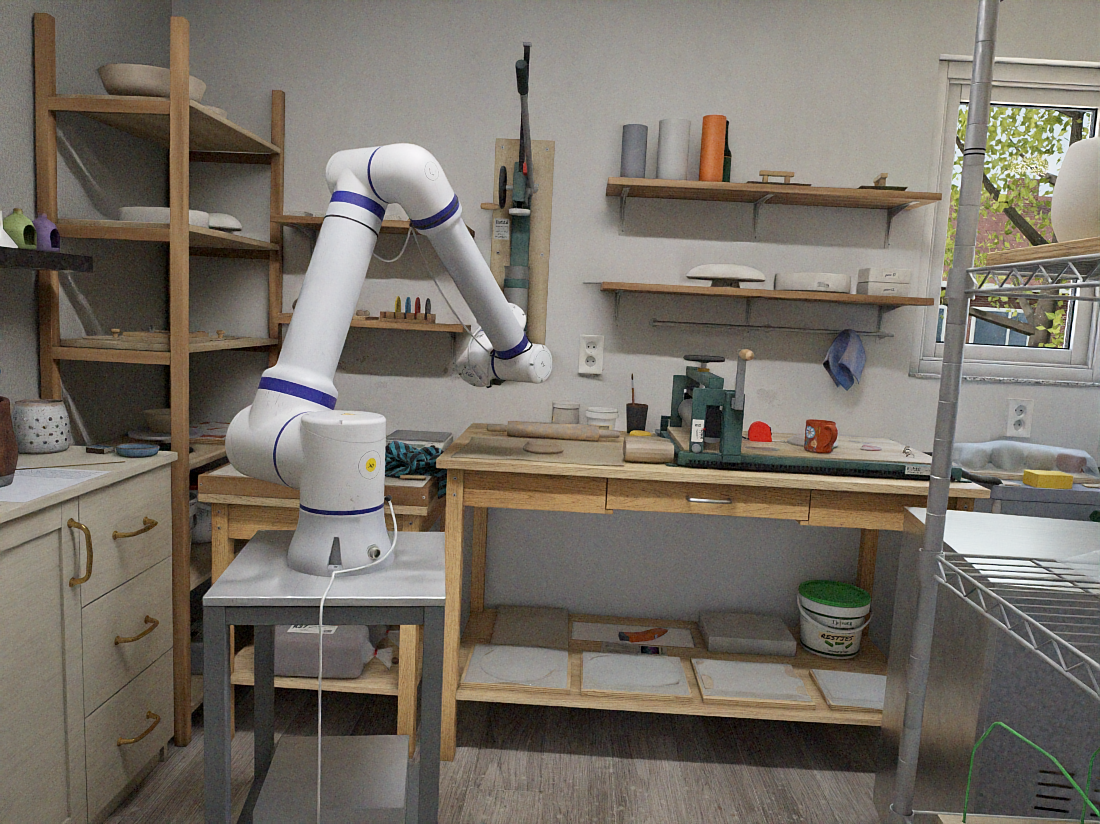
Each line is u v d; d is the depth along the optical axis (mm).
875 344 2700
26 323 2042
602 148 2658
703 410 2122
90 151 2267
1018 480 2427
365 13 2636
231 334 2777
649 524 2800
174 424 2086
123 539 1832
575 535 2815
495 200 2673
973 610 1472
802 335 2705
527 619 2701
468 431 2562
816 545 2787
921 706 1083
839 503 2078
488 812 1980
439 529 2830
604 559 2821
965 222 1009
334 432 1426
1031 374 2746
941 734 1589
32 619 1539
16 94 1956
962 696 1494
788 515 2085
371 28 2641
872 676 2353
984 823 1060
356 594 1356
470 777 2125
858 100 2610
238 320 2770
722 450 2103
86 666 1711
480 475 2105
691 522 2794
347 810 1463
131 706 1901
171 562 2063
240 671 2235
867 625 2725
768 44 2600
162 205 2675
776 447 2261
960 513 1914
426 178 1610
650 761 2246
